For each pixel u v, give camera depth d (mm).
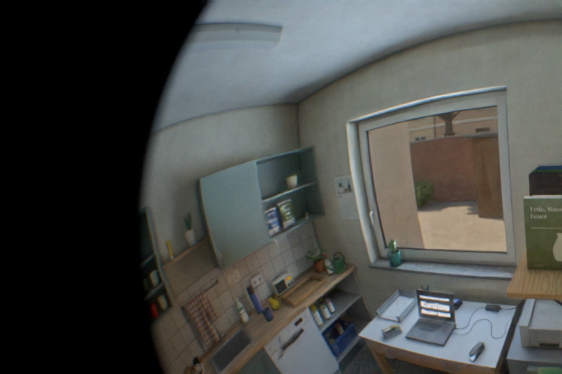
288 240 1682
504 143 1711
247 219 1018
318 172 1811
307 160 1757
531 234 939
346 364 1873
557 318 1535
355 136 1757
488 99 1607
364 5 662
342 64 1230
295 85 1153
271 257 1447
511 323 1744
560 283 889
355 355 2039
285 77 930
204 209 555
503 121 1656
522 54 1364
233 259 860
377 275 2128
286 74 900
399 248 2160
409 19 967
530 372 1453
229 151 838
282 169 1536
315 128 1649
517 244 1832
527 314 1557
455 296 2075
